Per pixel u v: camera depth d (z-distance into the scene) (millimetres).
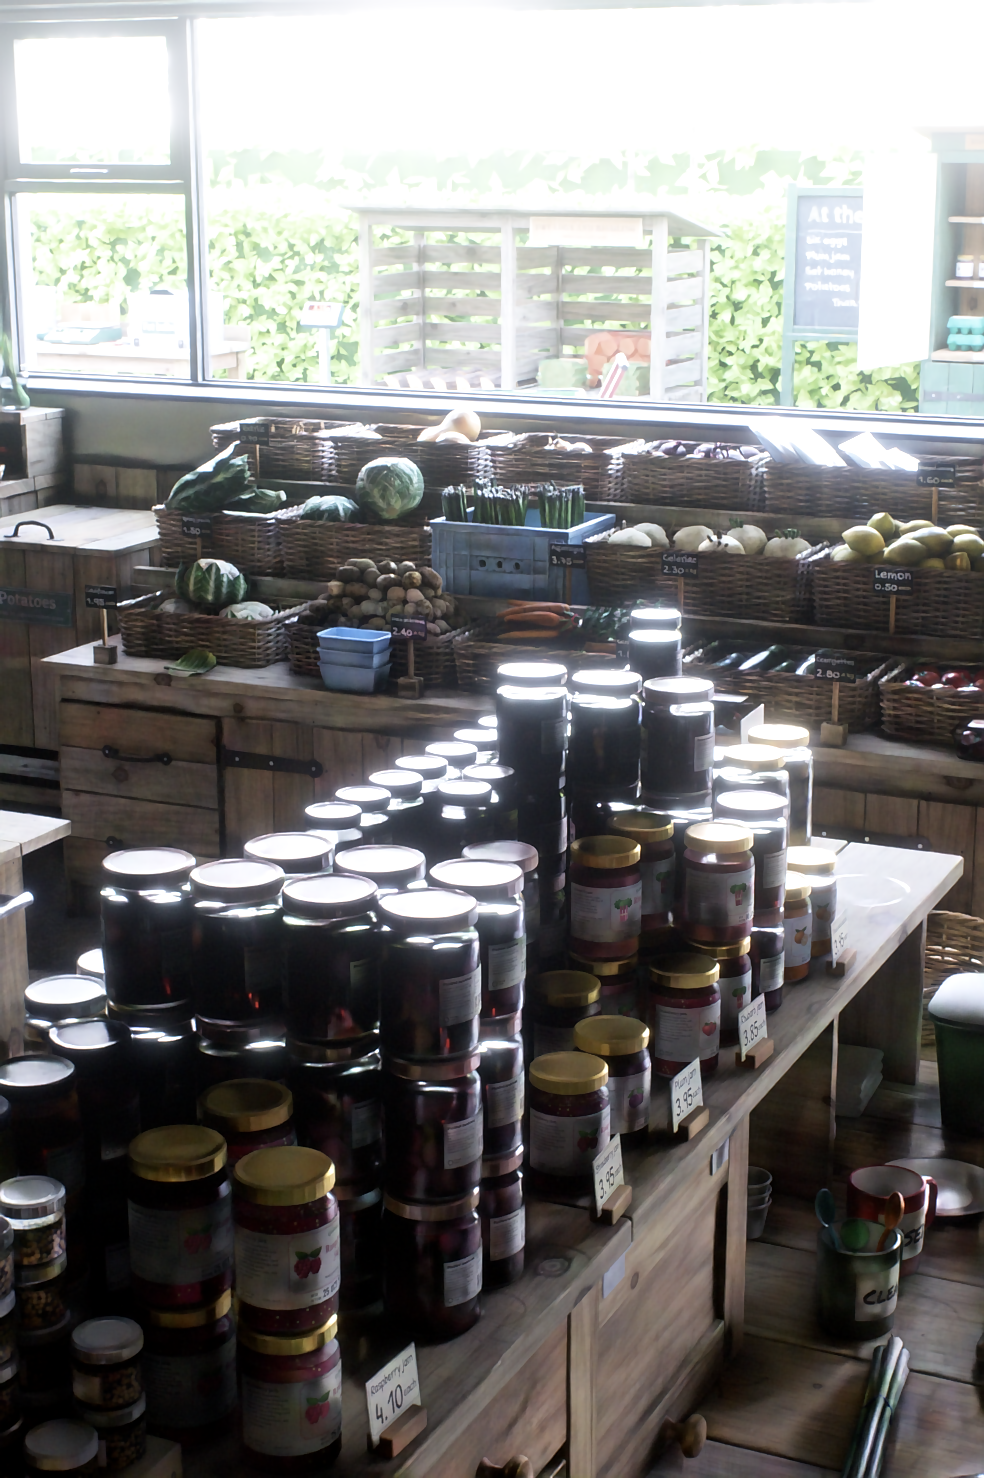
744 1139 2221
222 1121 1609
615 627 4862
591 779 2362
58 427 6245
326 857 1795
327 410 5945
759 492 5332
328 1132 1719
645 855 2261
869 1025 2931
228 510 5593
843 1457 2109
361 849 1803
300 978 1696
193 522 5466
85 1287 1706
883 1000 2915
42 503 6230
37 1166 1655
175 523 5528
